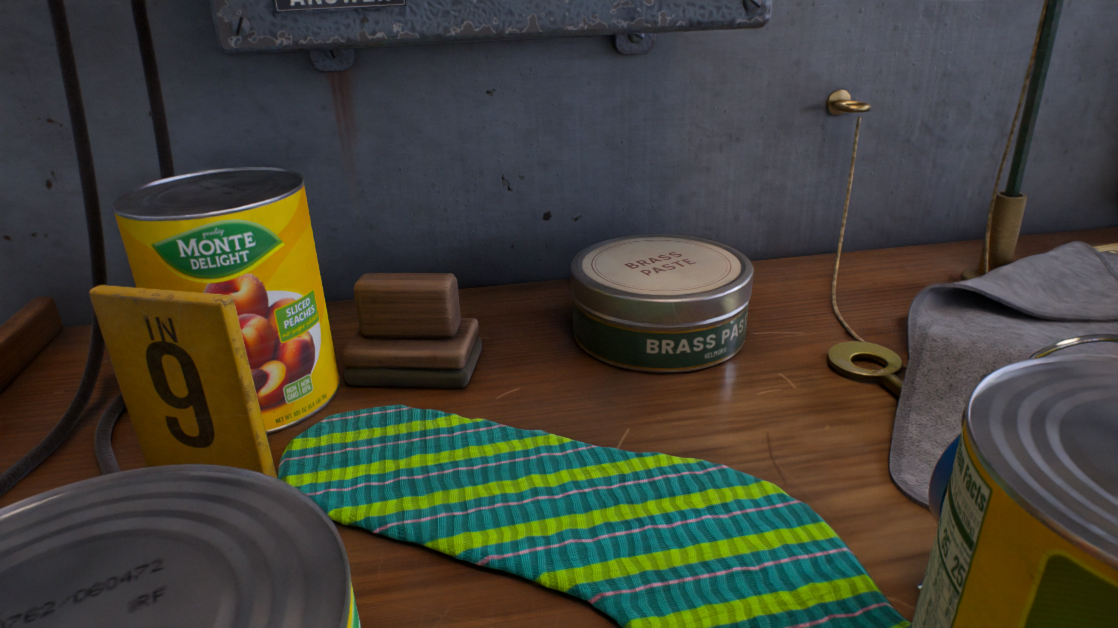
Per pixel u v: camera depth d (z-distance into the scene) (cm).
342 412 33.0
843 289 43.6
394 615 22.3
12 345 36.5
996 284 39.6
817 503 26.4
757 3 30.2
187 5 37.3
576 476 27.5
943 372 30.3
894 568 23.3
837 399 32.6
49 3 29.4
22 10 36.1
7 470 28.6
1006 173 49.7
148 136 39.6
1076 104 48.4
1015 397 14.1
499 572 23.8
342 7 27.8
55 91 37.9
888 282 44.3
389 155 42.3
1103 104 48.7
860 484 27.2
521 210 45.0
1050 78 47.3
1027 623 11.5
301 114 40.5
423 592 23.2
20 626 9.6
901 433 29.2
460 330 35.8
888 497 26.5
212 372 24.2
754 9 30.3
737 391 33.5
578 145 43.9
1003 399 14.0
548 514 25.6
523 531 24.9
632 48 41.5
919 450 28.4
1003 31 45.4
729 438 30.2
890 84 45.6
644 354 34.8
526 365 36.5
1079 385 14.4
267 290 29.4
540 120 42.9
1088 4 45.5
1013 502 11.5
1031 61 38.6
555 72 41.9
